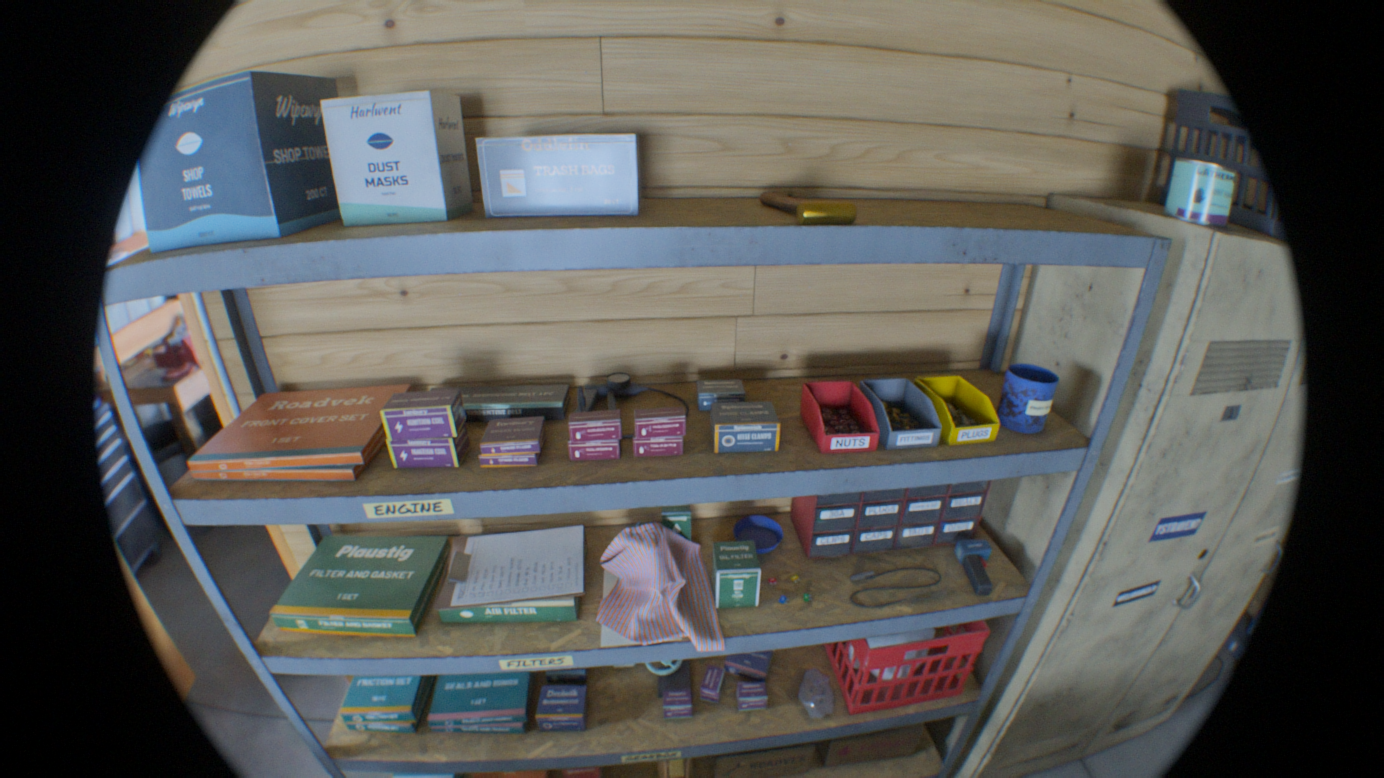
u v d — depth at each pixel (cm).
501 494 85.9
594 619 112.4
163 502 78.4
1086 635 118.5
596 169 78.4
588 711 134.0
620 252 71.2
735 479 90.4
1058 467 99.3
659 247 71.6
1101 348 103.3
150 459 74.6
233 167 65.4
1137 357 94.4
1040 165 112.0
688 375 124.4
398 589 110.3
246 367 106.3
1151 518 102.3
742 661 144.6
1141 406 93.9
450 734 125.6
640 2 90.2
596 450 93.3
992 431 99.4
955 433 98.0
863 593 119.3
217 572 235.5
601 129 99.2
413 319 110.5
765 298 118.3
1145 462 94.4
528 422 96.4
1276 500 110.7
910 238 75.3
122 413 70.4
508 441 90.3
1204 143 96.5
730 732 129.3
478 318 112.3
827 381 107.8
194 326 103.8
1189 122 99.3
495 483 87.5
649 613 112.2
